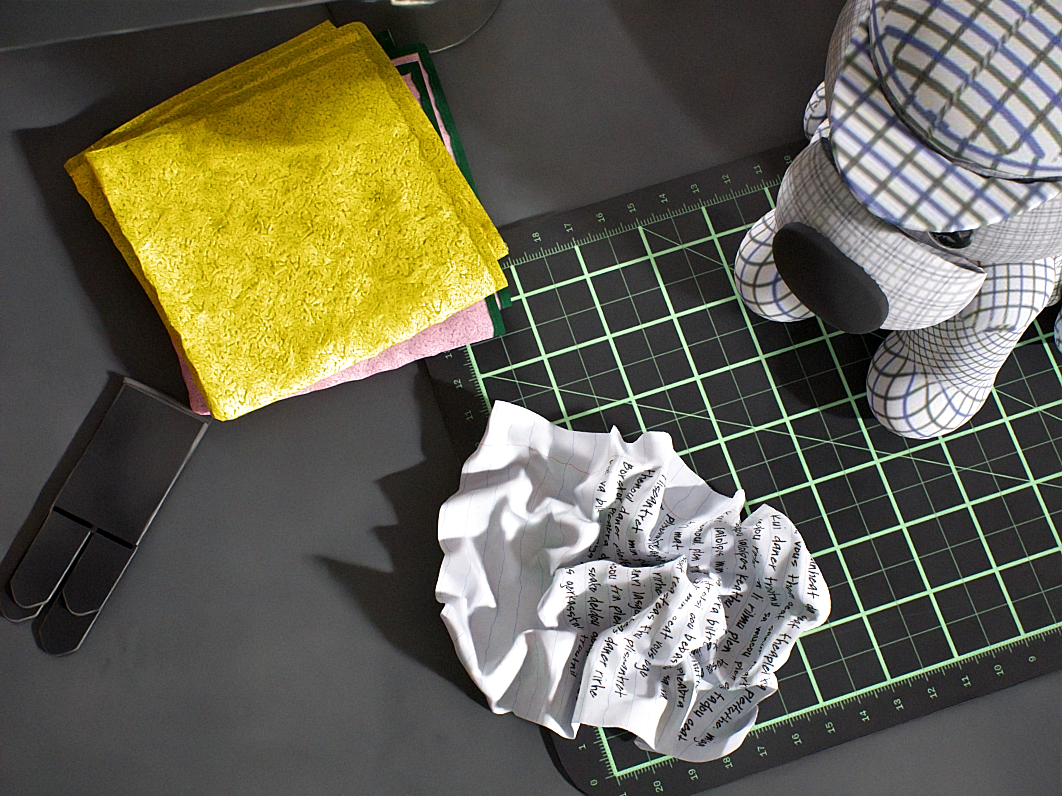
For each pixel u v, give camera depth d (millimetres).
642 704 656
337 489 701
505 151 743
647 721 655
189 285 708
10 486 700
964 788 669
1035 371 714
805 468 702
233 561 692
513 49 757
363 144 728
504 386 711
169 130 729
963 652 681
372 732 673
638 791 665
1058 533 695
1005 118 516
